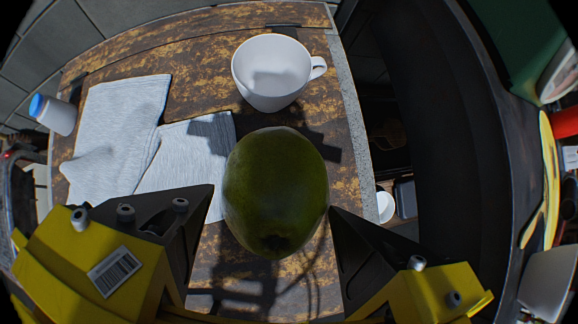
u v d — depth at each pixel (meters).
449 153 0.221
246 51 0.213
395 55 0.285
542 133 0.126
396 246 0.073
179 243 0.055
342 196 0.276
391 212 0.660
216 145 0.248
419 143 0.279
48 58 0.170
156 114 0.238
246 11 0.289
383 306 0.054
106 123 0.228
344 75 0.303
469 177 0.190
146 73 0.253
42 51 0.136
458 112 0.193
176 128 0.230
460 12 0.113
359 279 0.072
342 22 0.343
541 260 0.077
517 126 0.107
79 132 0.219
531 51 0.058
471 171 0.186
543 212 0.110
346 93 0.299
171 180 0.238
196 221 0.072
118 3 0.188
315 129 0.281
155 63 0.256
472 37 0.108
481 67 0.106
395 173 0.718
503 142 0.103
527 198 0.102
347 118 0.295
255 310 0.243
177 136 0.235
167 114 0.253
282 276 0.254
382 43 0.308
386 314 0.051
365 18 0.390
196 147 0.245
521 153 0.104
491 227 0.127
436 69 0.210
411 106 0.281
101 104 0.230
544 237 0.112
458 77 0.147
